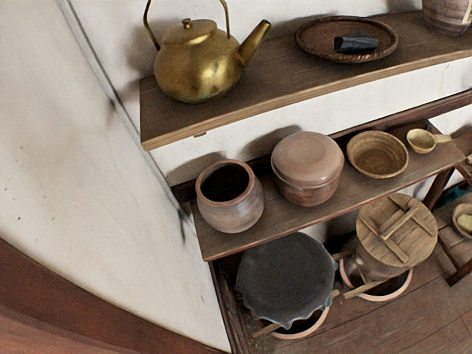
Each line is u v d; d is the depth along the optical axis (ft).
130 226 1.728
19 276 0.634
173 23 1.874
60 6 1.493
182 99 1.609
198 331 2.263
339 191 2.955
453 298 4.386
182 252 2.809
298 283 3.467
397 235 3.538
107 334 0.939
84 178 1.329
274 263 3.708
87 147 1.468
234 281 5.461
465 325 4.004
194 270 3.027
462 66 2.942
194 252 3.383
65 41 1.486
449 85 3.135
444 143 3.089
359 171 3.070
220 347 2.759
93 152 1.529
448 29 1.770
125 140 2.199
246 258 3.702
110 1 1.626
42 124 1.068
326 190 2.550
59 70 1.339
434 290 4.589
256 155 3.106
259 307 3.255
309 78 1.667
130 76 2.069
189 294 2.467
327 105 2.855
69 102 1.382
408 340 4.150
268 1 1.932
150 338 1.271
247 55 1.578
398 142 2.940
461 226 4.531
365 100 2.945
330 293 3.260
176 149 2.735
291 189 2.591
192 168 2.980
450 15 1.656
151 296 1.627
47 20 1.285
